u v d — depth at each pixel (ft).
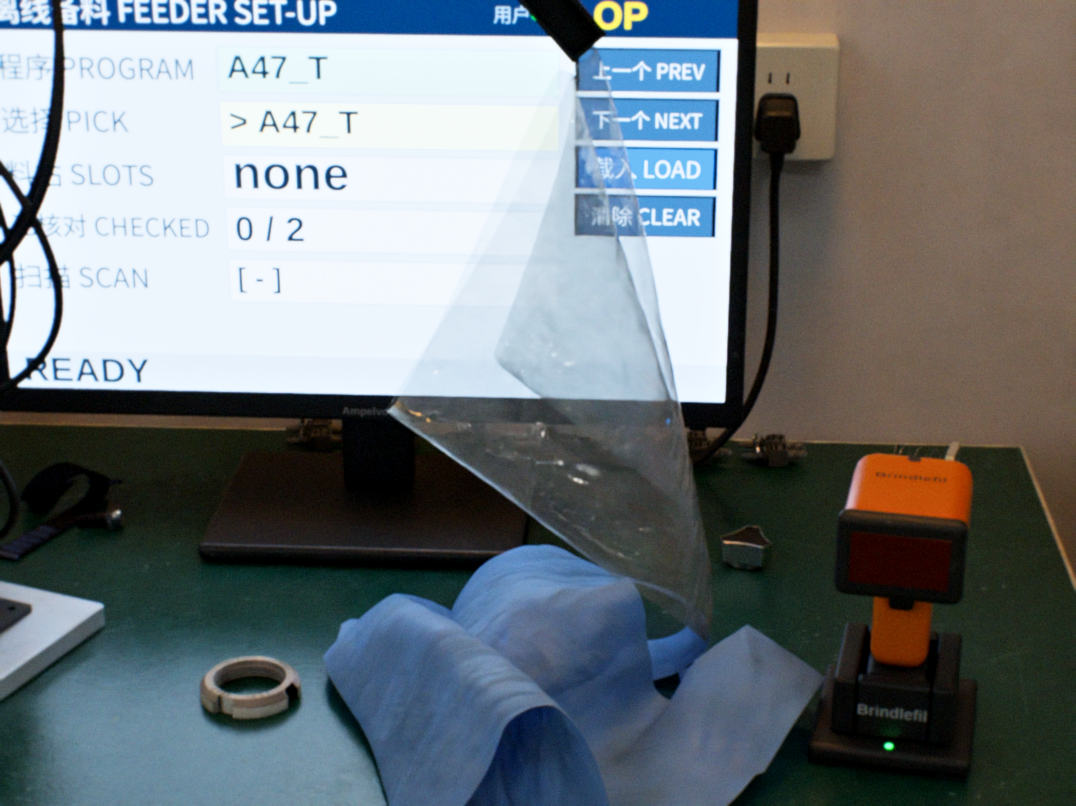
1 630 4.285
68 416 5.548
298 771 3.895
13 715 4.085
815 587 4.600
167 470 5.197
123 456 5.279
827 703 4.037
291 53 4.454
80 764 3.917
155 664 4.275
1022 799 3.807
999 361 5.338
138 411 4.779
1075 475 5.438
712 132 4.454
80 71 4.496
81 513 4.946
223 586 4.604
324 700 4.139
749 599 4.547
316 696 4.154
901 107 5.116
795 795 3.819
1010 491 5.080
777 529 4.878
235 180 4.564
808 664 4.276
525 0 3.760
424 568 4.687
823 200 5.212
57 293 3.749
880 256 5.256
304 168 4.545
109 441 5.369
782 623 4.443
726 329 4.621
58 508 4.986
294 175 4.552
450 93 4.465
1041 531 4.869
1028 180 5.163
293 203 4.575
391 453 4.951
